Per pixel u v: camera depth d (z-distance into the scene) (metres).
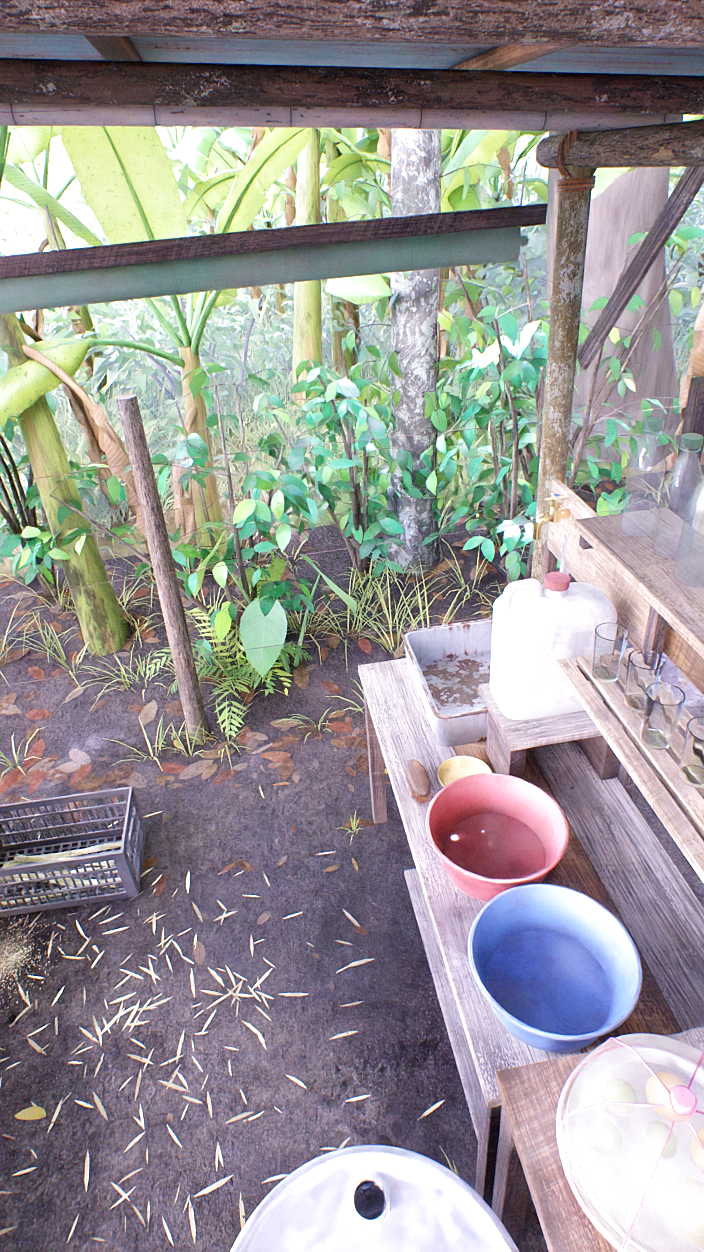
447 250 1.867
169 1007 2.126
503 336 2.922
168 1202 1.717
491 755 1.911
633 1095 1.076
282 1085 1.921
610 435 3.112
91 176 2.818
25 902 2.400
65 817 2.617
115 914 2.411
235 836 2.661
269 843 2.623
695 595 1.165
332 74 1.048
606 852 1.655
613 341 3.962
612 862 1.630
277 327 6.334
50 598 3.984
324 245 1.830
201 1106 1.891
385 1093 1.886
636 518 1.412
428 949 1.940
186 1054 2.007
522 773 1.780
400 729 2.064
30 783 2.967
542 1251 1.592
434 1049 1.972
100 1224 1.690
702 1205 0.894
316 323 5.531
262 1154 1.788
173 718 3.240
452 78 1.073
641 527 1.379
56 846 2.666
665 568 1.244
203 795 2.848
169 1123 1.862
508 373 2.678
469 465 3.343
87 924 2.385
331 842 2.607
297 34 0.515
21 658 3.610
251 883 2.480
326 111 1.553
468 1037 1.336
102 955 2.285
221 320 7.670
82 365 5.717
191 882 2.501
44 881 2.517
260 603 3.285
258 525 2.928
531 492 3.530
